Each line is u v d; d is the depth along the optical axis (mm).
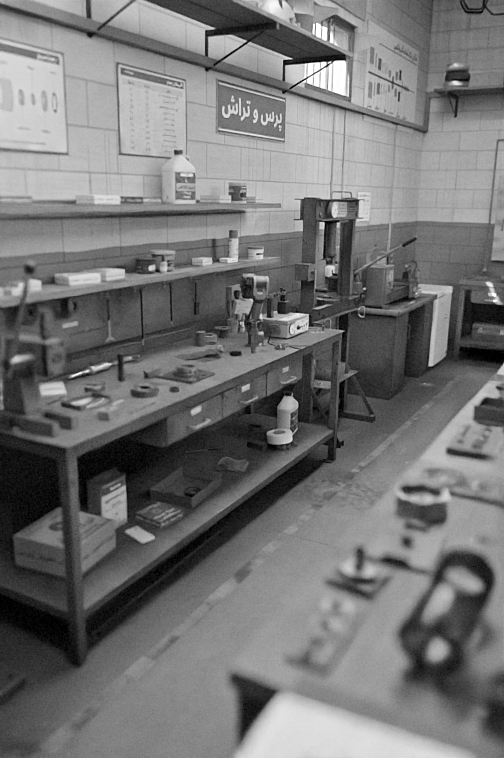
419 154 7630
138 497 3526
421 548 1681
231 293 4428
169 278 3489
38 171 2971
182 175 3580
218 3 3324
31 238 2988
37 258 3033
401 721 1046
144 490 3611
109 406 2681
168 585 3143
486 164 7409
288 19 3852
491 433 2460
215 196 3864
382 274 5808
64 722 2323
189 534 3158
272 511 3893
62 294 2856
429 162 7690
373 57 6059
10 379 2506
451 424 2640
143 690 2477
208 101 3995
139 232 3617
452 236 7743
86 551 2785
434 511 1835
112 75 3282
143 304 3680
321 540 3574
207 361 3565
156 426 2899
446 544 1727
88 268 3321
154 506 3348
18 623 2851
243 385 3404
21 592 2676
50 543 2746
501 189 7350
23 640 2743
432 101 7535
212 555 3410
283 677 1242
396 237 7331
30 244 2988
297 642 1320
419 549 1676
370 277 5865
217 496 3552
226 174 4269
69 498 2410
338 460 4658
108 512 3133
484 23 7124
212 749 2219
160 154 3669
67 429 2521
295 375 3924
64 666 2597
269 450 4202
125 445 3763
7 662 2614
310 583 1544
